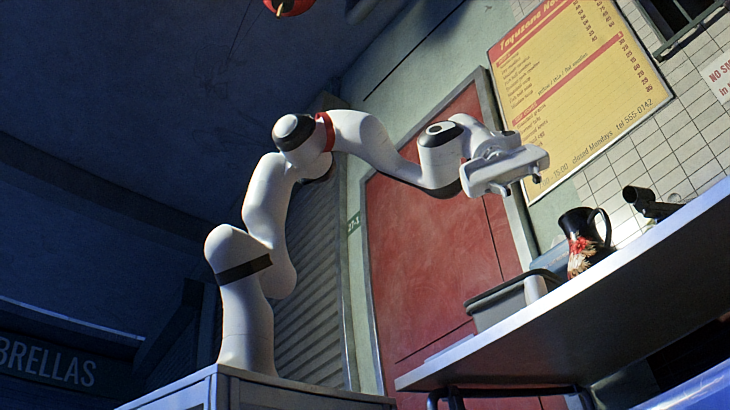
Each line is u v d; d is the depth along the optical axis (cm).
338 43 304.4
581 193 155.0
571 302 68.0
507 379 87.4
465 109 205.9
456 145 105.0
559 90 183.4
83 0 194.1
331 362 180.2
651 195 75.9
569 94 179.4
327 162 108.4
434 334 152.6
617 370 113.0
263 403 48.7
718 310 104.9
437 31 263.1
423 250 177.0
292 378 189.6
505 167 98.2
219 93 282.6
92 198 250.9
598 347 90.8
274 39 280.0
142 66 240.2
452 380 77.6
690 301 90.3
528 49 206.3
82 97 225.5
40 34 186.2
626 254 64.8
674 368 110.6
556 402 117.6
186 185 314.3
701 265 77.4
